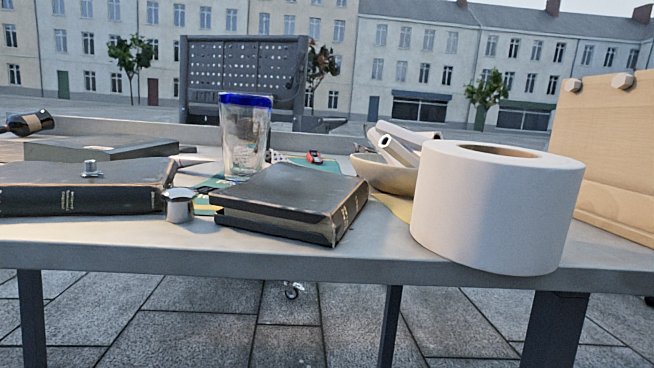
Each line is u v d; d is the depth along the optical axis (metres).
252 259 0.313
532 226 0.293
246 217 0.364
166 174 0.435
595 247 0.394
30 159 0.557
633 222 0.443
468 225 0.310
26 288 0.993
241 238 0.339
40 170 0.415
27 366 1.041
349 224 0.393
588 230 0.459
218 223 0.368
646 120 0.450
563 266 0.336
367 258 0.320
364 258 0.320
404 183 0.519
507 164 0.286
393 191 0.551
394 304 1.081
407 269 0.325
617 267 0.342
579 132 0.551
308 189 0.420
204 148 0.947
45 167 0.433
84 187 0.364
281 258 0.314
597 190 0.497
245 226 0.358
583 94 0.548
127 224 0.350
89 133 0.979
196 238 0.329
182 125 0.992
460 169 0.309
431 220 0.340
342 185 0.454
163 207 0.390
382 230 0.395
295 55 1.386
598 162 0.513
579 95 0.556
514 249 0.299
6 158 0.605
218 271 0.313
